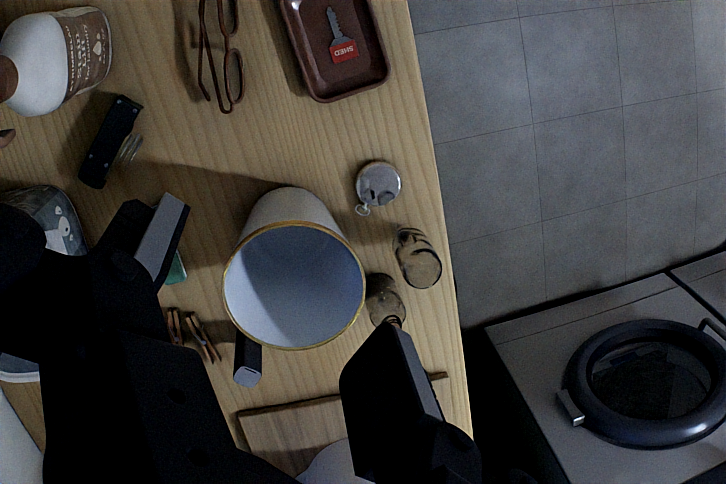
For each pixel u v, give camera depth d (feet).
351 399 0.460
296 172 2.027
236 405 2.381
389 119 1.999
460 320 5.977
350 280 1.809
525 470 5.302
